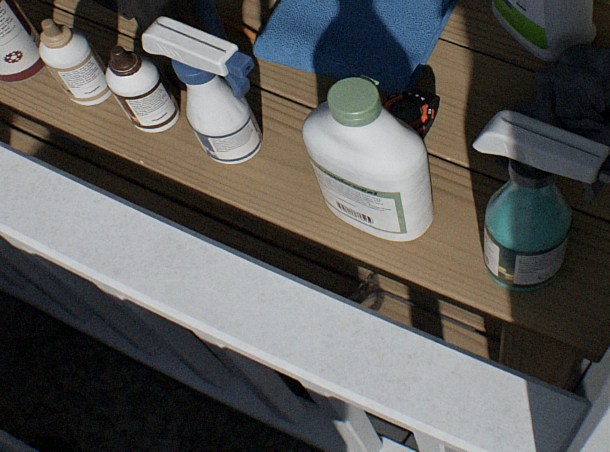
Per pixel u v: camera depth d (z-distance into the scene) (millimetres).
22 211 956
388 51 1050
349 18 1081
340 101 782
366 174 832
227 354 1150
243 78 875
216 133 958
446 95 1043
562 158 693
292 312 881
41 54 1001
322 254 1567
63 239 937
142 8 933
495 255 862
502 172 991
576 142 698
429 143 1015
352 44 1057
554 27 1005
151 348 1617
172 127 1050
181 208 1629
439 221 969
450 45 1076
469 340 1471
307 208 988
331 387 844
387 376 842
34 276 1476
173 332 1323
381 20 1076
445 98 1042
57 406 1729
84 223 944
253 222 1606
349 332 866
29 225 947
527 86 1041
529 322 906
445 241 957
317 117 836
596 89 966
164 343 1364
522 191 764
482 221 965
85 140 1060
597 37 1065
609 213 957
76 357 1777
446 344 855
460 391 829
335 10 1088
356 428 1282
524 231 801
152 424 1700
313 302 884
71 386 1748
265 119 1046
